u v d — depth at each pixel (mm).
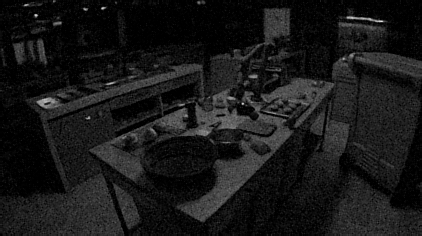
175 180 949
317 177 2369
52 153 2036
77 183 2394
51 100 2461
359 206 1883
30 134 3074
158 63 3738
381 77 1786
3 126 2848
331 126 3516
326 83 2530
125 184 1189
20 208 1929
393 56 1846
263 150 1210
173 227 1243
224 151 1250
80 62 7120
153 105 3286
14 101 2728
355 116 2167
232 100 1956
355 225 1686
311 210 1933
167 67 3510
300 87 2383
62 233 1710
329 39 6631
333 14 6268
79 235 1714
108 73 3077
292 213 1928
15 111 3726
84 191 2277
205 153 1195
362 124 2108
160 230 1380
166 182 964
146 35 11733
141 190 1016
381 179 1929
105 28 17247
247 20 7985
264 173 1197
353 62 1942
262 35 7993
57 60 9241
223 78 4410
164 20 15025
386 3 5153
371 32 5741
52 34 13376
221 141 1337
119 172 1108
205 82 6421
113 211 2021
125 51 5447
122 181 1201
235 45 8812
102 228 1814
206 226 823
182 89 3933
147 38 11759
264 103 1935
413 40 4509
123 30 7220
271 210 1757
